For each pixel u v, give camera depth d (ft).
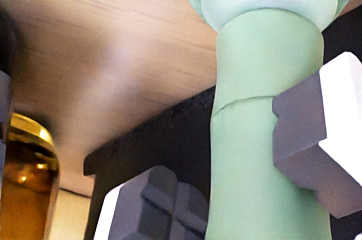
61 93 0.860
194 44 0.709
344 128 0.210
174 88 0.816
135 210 0.302
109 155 0.983
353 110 0.212
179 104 0.843
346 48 0.592
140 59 0.752
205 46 0.711
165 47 0.721
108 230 0.312
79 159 1.109
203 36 0.691
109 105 0.883
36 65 0.789
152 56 0.743
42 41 0.731
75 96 0.865
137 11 0.656
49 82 0.832
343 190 0.240
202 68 0.759
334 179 0.235
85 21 0.683
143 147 0.888
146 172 0.324
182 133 0.805
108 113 0.909
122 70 0.782
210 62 0.744
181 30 0.684
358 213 0.486
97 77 0.806
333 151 0.206
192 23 0.669
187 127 0.800
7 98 0.665
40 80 0.828
